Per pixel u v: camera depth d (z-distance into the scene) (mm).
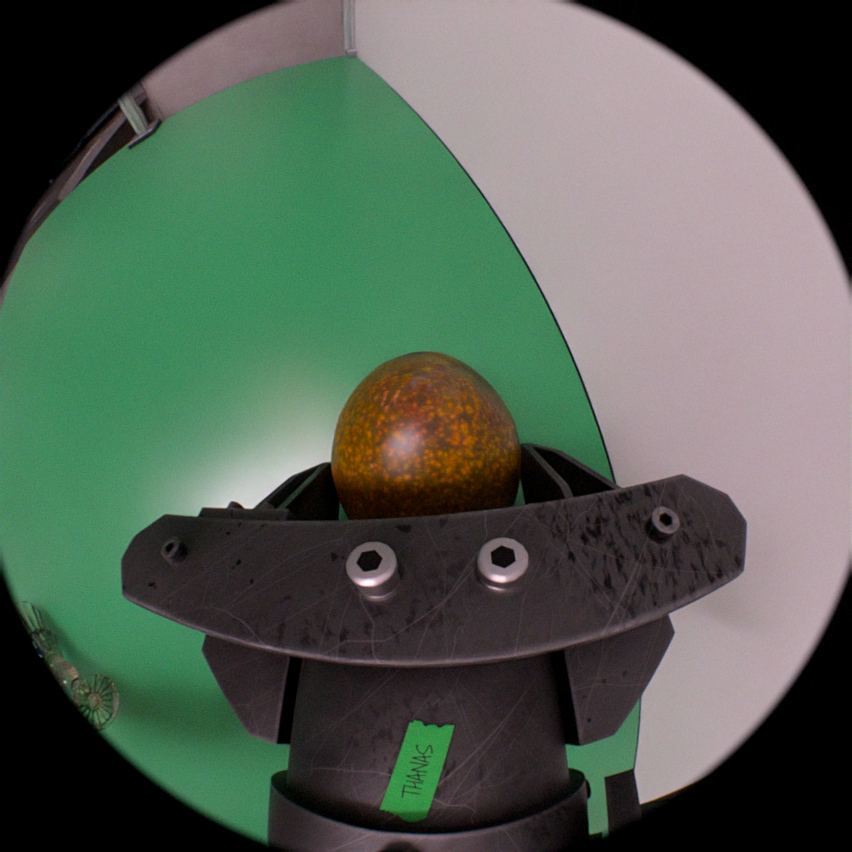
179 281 157
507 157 139
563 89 70
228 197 171
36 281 135
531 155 121
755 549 66
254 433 150
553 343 174
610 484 79
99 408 138
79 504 125
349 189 179
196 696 116
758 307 51
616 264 110
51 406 129
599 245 115
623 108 54
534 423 165
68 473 126
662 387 111
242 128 188
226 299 159
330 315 163
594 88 57
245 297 160
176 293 156
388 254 172
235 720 117
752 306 54
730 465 80
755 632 56
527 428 164
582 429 168
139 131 164
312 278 165
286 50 448
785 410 50
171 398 147
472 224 182
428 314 168
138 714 95
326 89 208
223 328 156
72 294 144
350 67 226
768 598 54
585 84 59
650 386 118
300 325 161
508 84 94
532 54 64
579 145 88
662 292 92
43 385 129
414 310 168
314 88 208
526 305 176
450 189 186
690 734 73
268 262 165
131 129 387
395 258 172
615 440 156
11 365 118
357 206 176
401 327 166
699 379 89
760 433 63
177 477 141
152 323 151
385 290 168
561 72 62
